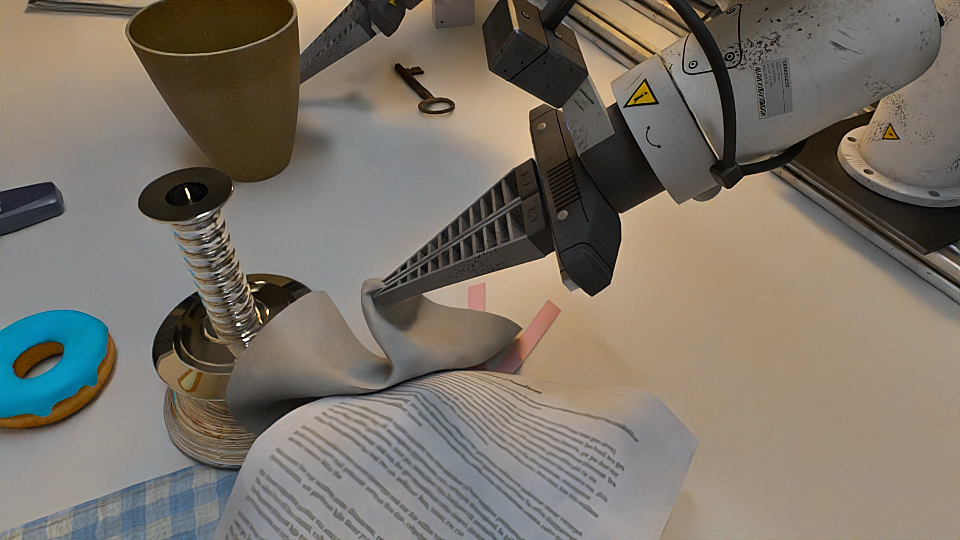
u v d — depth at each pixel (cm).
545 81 29.6
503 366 50.4
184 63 54.4
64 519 41.8
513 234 36.2
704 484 43.5
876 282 57.1
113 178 68.0
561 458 37.1
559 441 37.9
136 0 97.4
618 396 39.5
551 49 28.6
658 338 52.5
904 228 56.7
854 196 59.9
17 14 97.0
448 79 83.3
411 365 40.1
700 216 63.6
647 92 31.5
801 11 28.5
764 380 49.6
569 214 32.8
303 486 34.0
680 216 63.6
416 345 41.3
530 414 40.0
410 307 46.0
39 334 49.3
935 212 58.3
